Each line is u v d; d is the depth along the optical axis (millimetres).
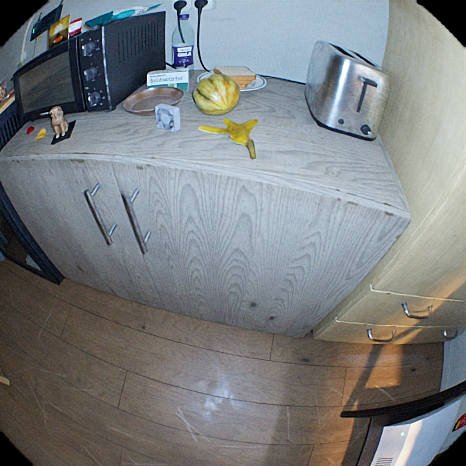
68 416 699
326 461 671
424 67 296
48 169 451
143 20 415
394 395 839
